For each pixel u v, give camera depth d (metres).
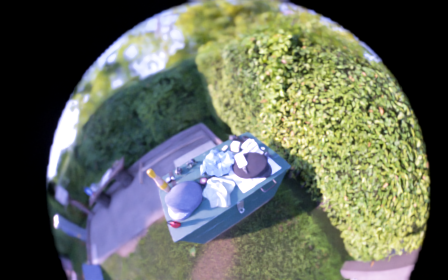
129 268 0.781
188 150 1.670
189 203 0.533
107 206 1.205
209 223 0.613
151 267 0.842
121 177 1.218
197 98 1.770
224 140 1.663
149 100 1.120
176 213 0.543
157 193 1.307
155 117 1.417
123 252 0.879
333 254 0.818
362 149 0.396
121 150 1.303
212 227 0.704
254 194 0.696
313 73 0.389
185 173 0.715
